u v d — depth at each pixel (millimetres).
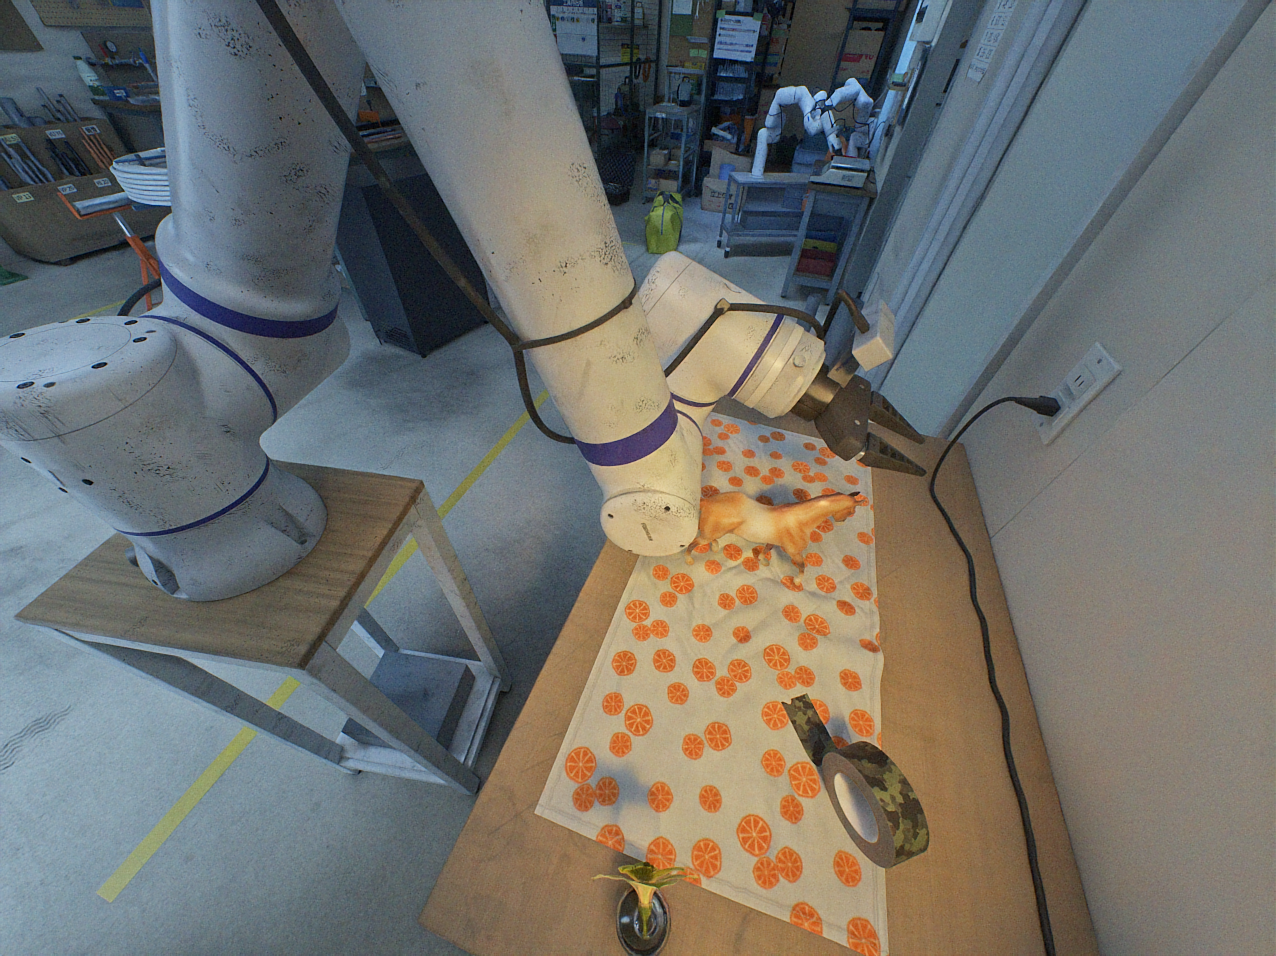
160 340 420
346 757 1083
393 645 1245
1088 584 476
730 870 387
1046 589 531
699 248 4124
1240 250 416
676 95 4793
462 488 1902
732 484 718
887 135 2886
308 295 493
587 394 329
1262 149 423
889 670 517
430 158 239
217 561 513
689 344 410
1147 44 1047
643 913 284
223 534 506
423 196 2214
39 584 1512
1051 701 480
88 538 1648
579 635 531
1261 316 382
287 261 445
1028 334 720
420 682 1104
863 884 385
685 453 411
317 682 531
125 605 530
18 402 352
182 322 468
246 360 497
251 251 424
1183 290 464
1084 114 1152
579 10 4936
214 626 516
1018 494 631
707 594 576
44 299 2908
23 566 1557
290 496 575
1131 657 409
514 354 320
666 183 4901
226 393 476
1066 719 456
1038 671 508
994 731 476
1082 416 553
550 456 2066
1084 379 555
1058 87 1136
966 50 1609
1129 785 379
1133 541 439
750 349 429
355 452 2029
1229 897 299
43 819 1084
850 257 3249
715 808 417
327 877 1033
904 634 550
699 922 365
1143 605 411
